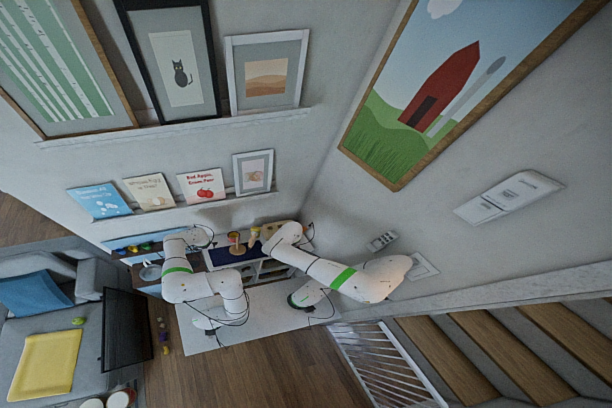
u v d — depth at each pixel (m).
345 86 0.656
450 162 0.510
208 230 1.324
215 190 0.933
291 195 1.160
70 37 0.418
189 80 0.528
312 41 0.530
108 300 1.464
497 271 0.496
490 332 1.292
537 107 0.365
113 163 0.731
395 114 0.576
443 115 0.478
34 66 0.443
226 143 0.756
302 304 1.049
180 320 1.170
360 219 0.863
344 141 0.780
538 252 0.423
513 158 0.411
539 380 1.141
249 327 1.135
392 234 0.717
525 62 0.350
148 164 0.767
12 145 0.605
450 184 0.525
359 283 0.615
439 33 0.438
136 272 1.459
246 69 0.539
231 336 1.110
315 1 0.464
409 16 0.473
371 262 0.740
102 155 0.695
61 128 0.554
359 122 0.692
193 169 0.835
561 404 1.067
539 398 1.095
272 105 0.625
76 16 0.397
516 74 0.362
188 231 0.916
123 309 1.496
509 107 0.394
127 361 1.405
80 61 0.451
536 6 0.324
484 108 0.412
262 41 0.497
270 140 0.785
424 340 1.443
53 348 1.249
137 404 1.426
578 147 0.341
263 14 0.465
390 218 0.725
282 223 1.287
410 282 0.737
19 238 2.377
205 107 0.588
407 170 0.597
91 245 1.481
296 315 1.165
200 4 0.422
